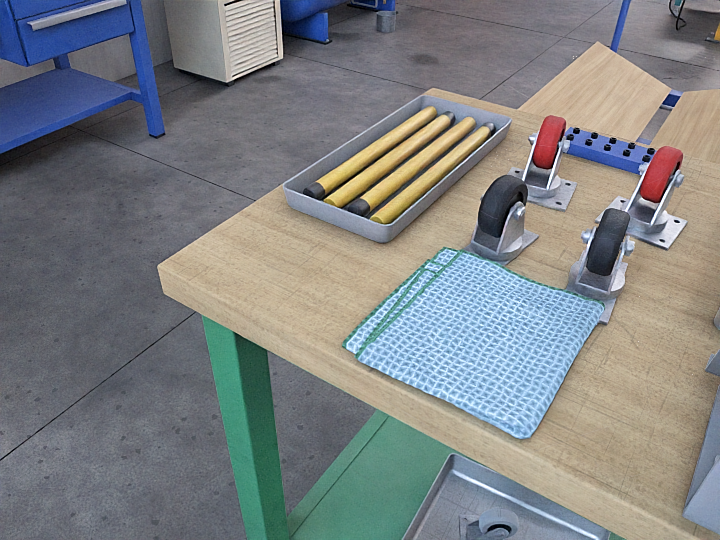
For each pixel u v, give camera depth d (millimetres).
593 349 555
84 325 1722
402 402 521
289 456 1398
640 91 2367
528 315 573
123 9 2263
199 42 3016
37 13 2000
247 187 2322
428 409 506
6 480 1331
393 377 521
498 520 993
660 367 538
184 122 2761
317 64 3357
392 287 619
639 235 692
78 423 1457
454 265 634
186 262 646
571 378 527
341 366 545
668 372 534
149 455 1392
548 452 468
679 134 2084
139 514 1277
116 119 2780
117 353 1639
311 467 1376
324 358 553
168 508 1290
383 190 725
